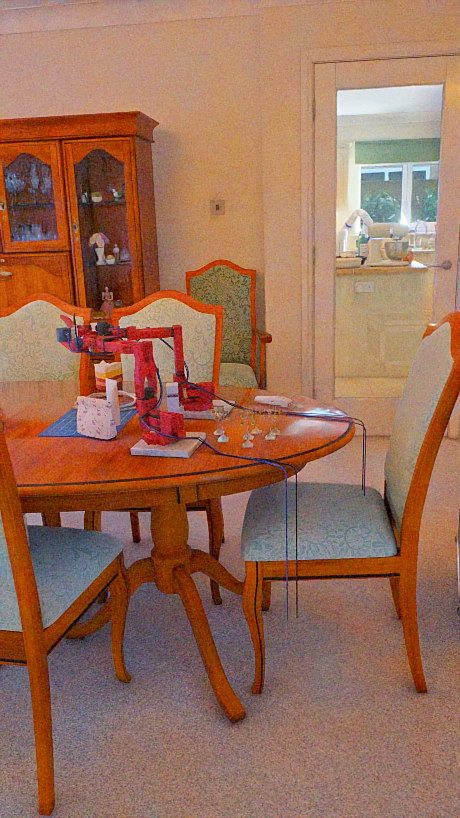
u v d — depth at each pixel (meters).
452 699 1.848
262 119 3.664
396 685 1.912
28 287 3.743
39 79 3.860
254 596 1.789
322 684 1.928
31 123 3.470
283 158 3.707
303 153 3.672
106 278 4.052
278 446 1.685
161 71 3.766
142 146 3.612
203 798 1.557
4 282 3.752
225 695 1.826
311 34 3.516
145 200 3.681
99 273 4.049
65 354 2.626
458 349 1.613
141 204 3.597
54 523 2.304
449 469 3.528
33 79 3.864
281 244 3.839
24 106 3.913
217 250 4.006
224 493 1.655
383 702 1.847
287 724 1.779
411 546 1.756
